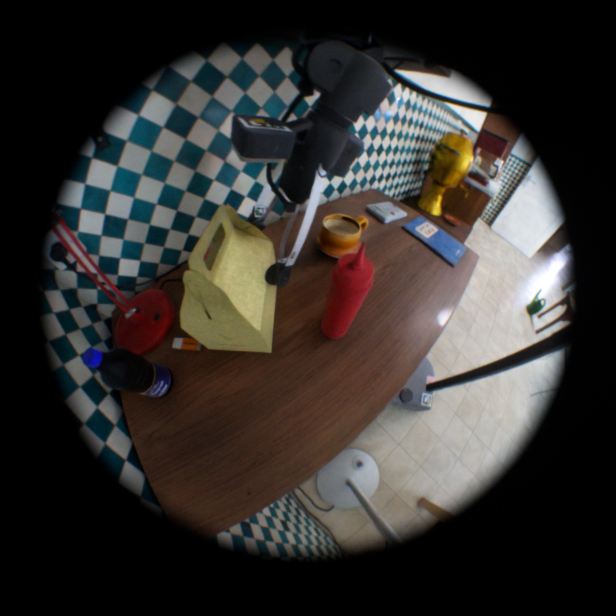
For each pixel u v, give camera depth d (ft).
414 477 2.032
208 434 0.738
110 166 0.605
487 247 6.018
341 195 2.189
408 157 2.455
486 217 7.367
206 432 0.743
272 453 0.716
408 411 2.753
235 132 0.370
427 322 1.169
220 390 0.884
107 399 0.707
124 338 0.931
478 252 5.696
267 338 0.919
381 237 1.705
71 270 0.723
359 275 0.654
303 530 1.312
